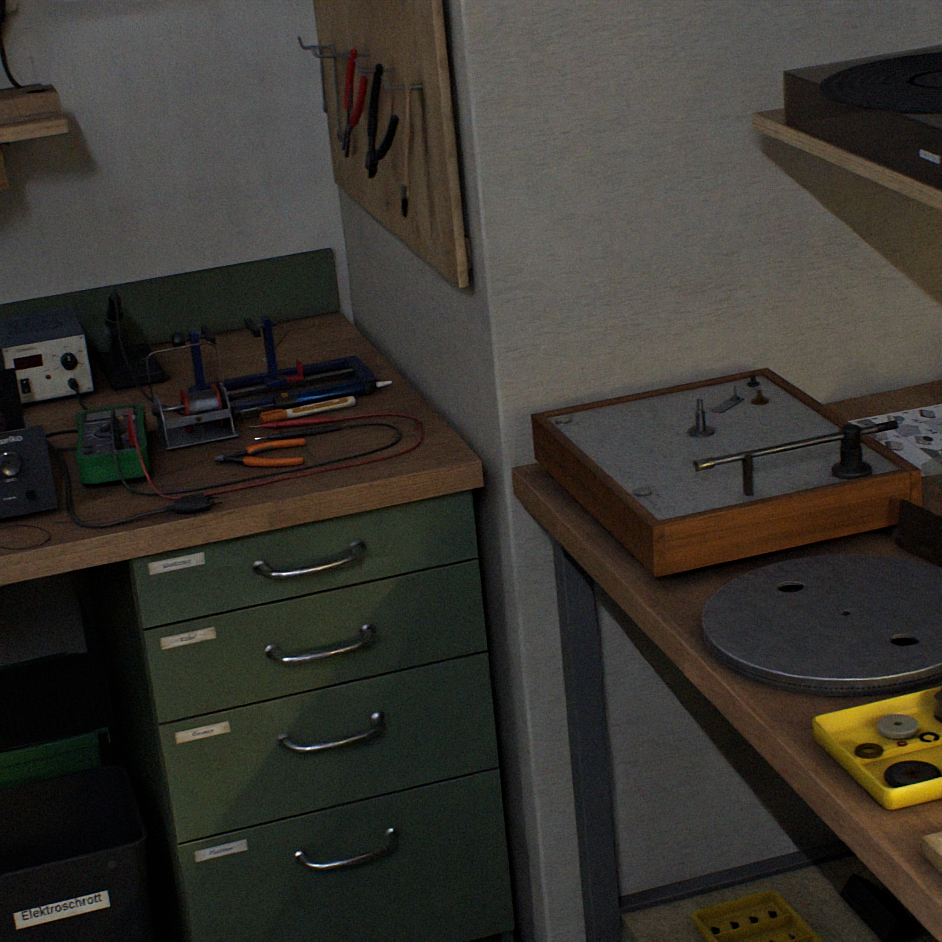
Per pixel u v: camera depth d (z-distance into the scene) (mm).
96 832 3113
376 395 3016
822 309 2798
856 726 2014
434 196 2722
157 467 2833
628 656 2884
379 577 2788
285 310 3377
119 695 3272
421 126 2717
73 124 3204
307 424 2925
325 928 2938
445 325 2882
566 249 2664
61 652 3474
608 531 2498
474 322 2739
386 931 2968
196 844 2837
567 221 2652
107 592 3111
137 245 3292
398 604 2809
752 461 2356
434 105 2640
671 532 2318
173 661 2740
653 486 2423
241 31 3233
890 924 2817
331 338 3278
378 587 2792
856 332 2825
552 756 2901
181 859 2837
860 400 2817
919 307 2840
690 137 2664
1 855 3080
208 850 2844
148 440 2932
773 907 2916
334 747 2798
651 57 2615
